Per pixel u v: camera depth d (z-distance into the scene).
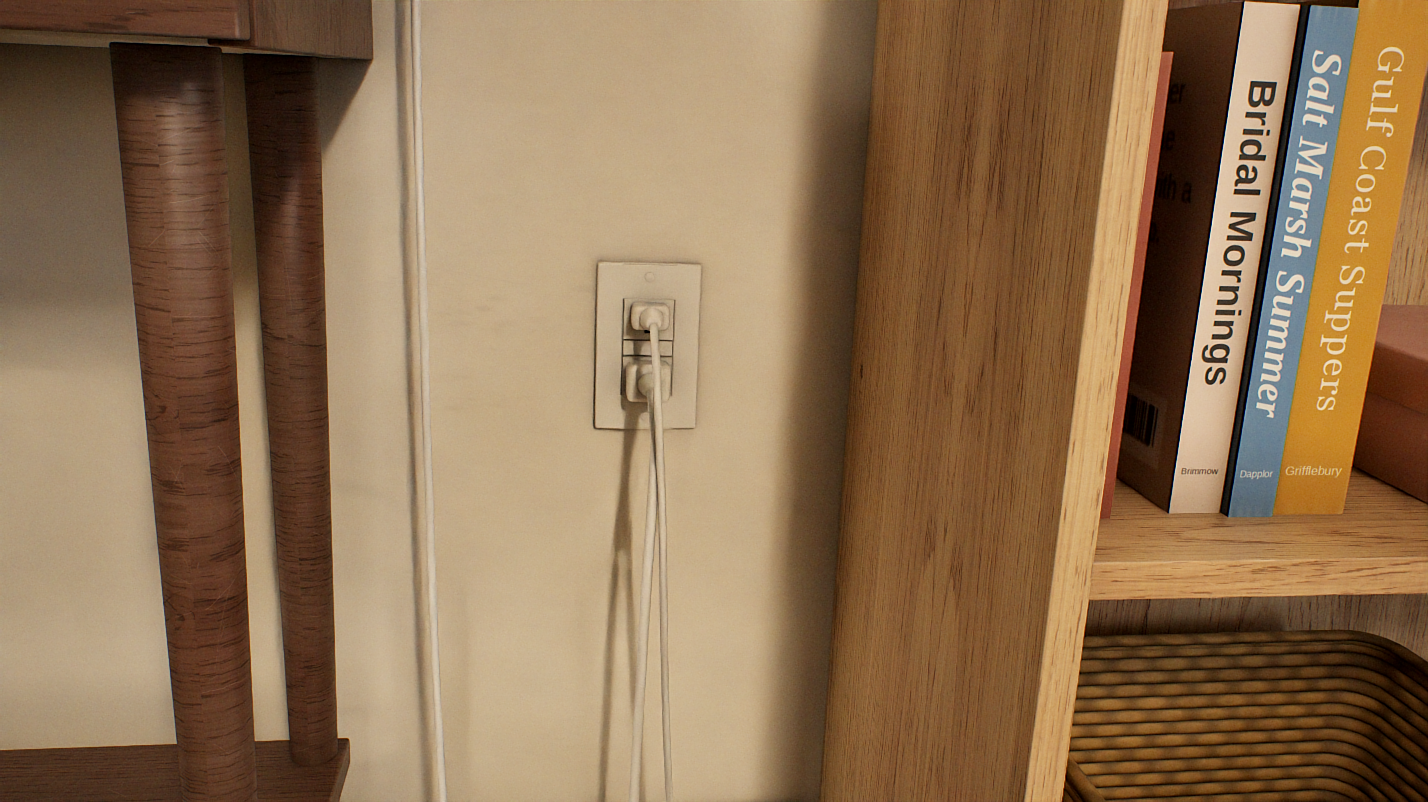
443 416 0.801
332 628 0.769
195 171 0.472
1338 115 0.534
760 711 0.894
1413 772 0.832
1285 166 0.537
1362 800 0.878
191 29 0.414
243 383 0.777
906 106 0.705
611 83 0.761
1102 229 0.463
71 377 0.760
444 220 0.768
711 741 0.894
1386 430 0.644
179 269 0.478
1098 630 0.904
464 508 0.820
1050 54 0.505
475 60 0.745
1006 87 0.553
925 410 0.667
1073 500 0.492
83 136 0.725
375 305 0.776
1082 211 0.474
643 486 0.834
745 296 0.809
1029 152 0.527
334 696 0.781
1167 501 0.583
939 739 0.640
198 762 0.537
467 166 0.761
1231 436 0.578
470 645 0.847
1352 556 0.536
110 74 0.718
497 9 0.740
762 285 0.809
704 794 0.905
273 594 0.816
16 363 0.753
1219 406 0.570
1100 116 0.460
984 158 0.580
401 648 0.840
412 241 0.769
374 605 0.829
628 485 0.832
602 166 0.773
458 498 0.817
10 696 0.809
